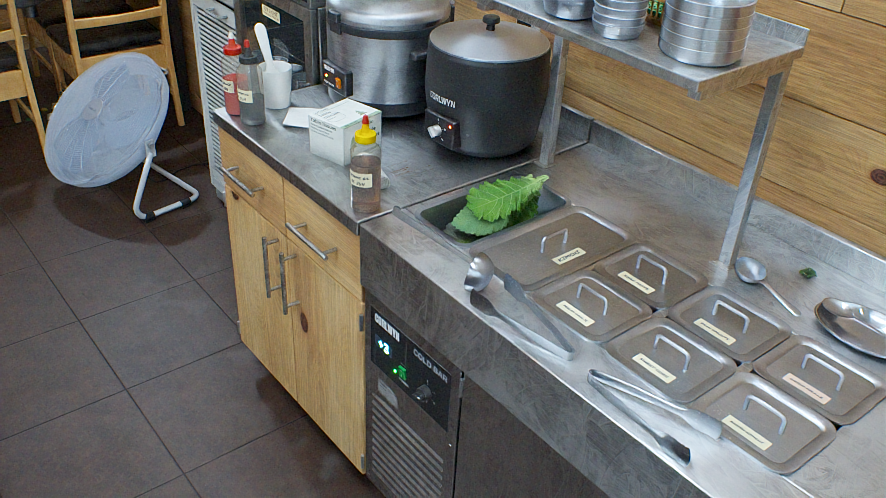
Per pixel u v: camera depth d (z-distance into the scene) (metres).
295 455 2.304
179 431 2.357
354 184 1.717
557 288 1.550
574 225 1.743
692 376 1.366
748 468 1.207
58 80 3.942
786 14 1.597
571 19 1.467
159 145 3.799
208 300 2.863
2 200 3.339
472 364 1.538
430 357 1.675
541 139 2.082
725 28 1.272
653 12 1.467
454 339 1.560
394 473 1.986
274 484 2.217
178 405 2.442
